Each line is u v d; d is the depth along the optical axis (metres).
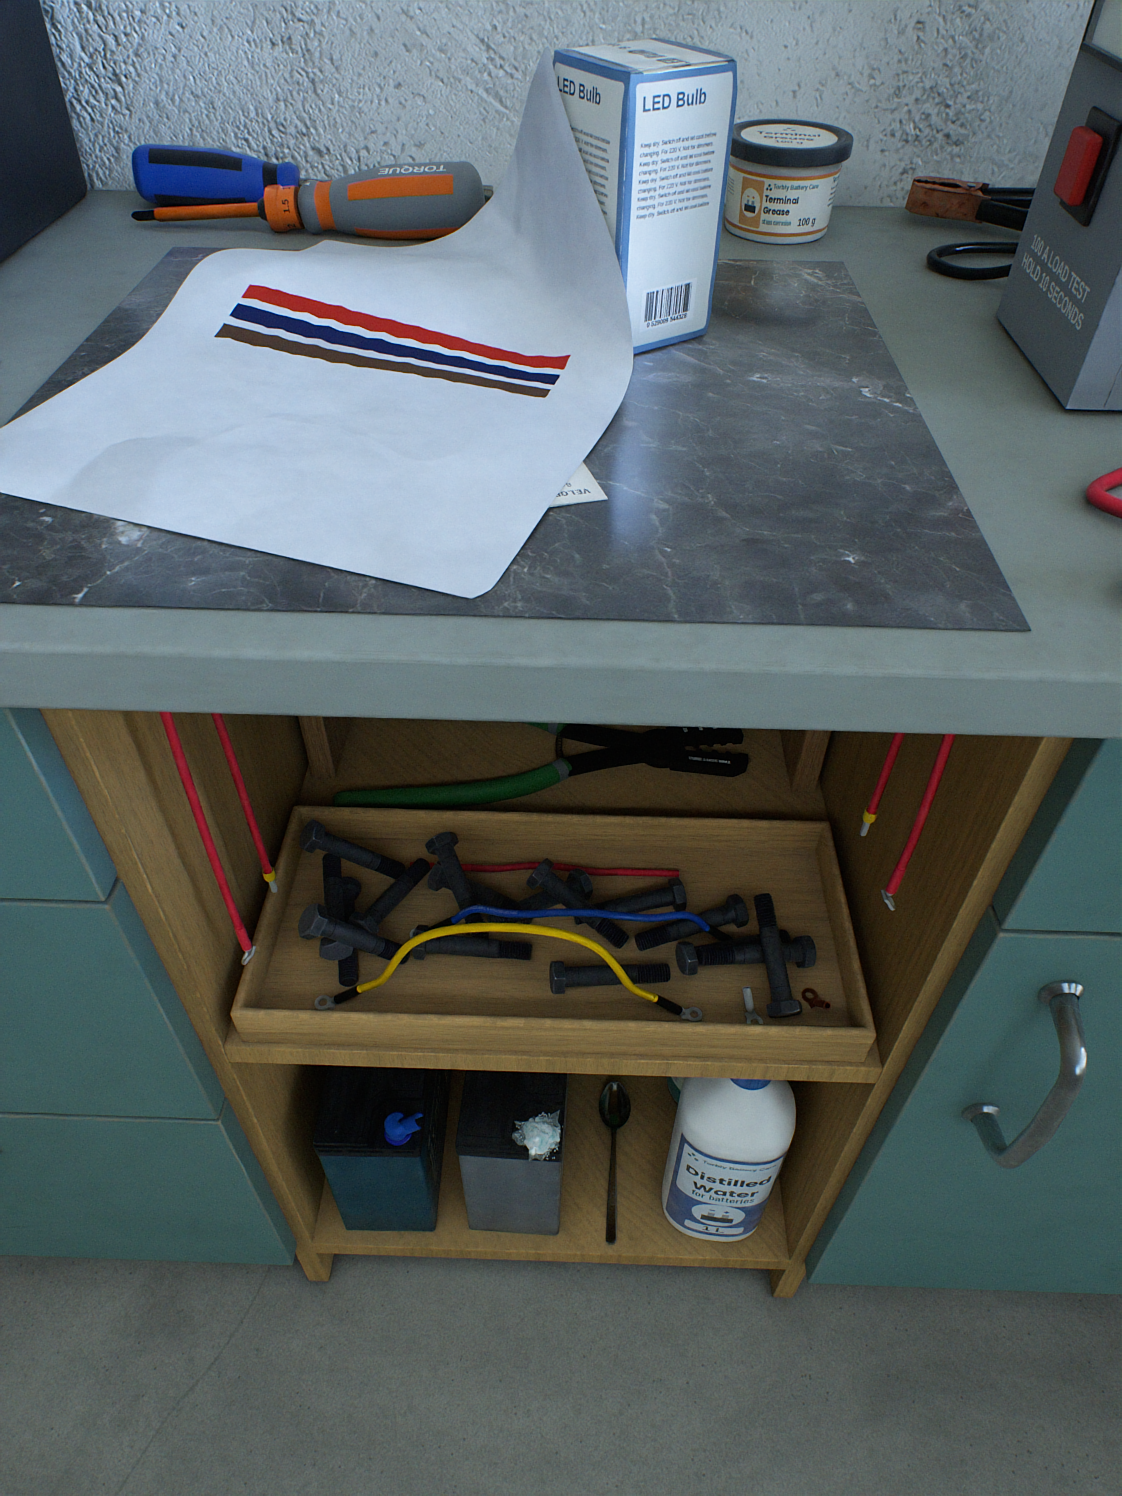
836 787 0.702
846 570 0.348
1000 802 0.431
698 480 0.392
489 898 0.643
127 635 0.318
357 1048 0.586
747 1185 0.729
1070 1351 0.840
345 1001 0.602
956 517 0.374
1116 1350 0.841
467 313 0.480
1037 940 0.457
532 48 0.611
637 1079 0.917
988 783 0.444
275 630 0.321
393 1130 0.697
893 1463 0.782
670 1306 0.861
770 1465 0.780
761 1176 0.720
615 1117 0.887
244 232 0.607
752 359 0.477
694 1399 0.812
